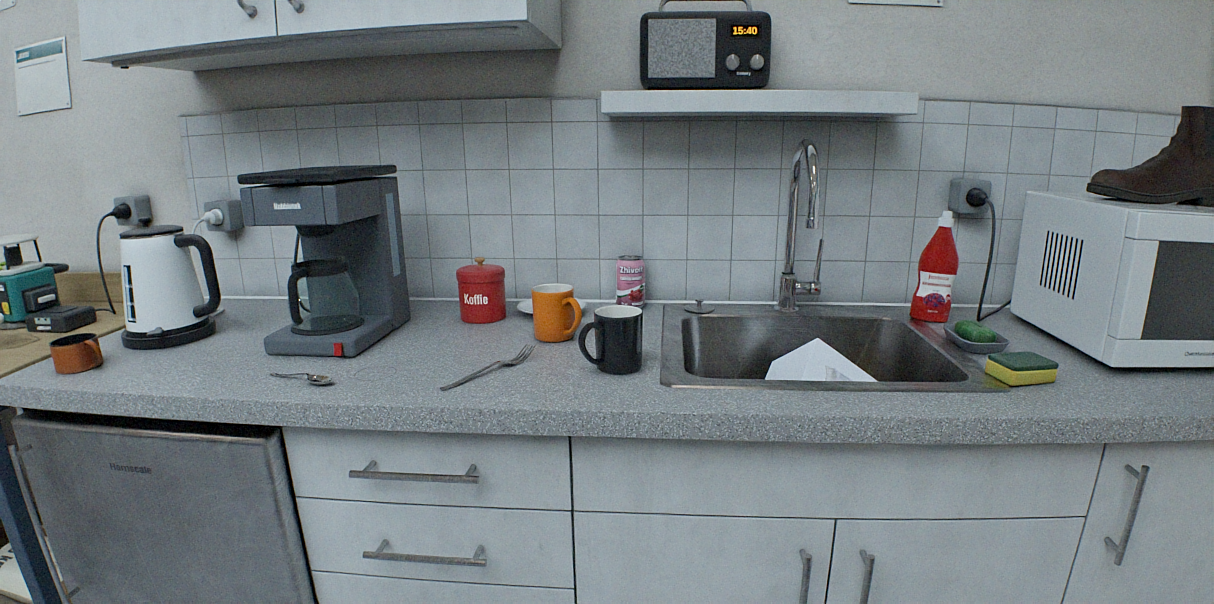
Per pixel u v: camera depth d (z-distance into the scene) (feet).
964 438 2.743
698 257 4.624
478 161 4.542
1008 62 4.124
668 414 2.807
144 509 3.188
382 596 3.369
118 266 5.006
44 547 3.181
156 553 3.268
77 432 3.088
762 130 4.349
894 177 4.372
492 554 3.235
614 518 3.124
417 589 3.336
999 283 4.520
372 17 3.316
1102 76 4.088
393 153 4.566
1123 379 3.109
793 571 3.140
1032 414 2.730
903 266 4.538
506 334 3.964
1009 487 2.936
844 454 2.944
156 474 3.113
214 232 4.830
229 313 4.502
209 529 3.182
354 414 2.918
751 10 3.964
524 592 3.288
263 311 4.550
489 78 4.404
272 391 3.049
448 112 4.459
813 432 2.783
